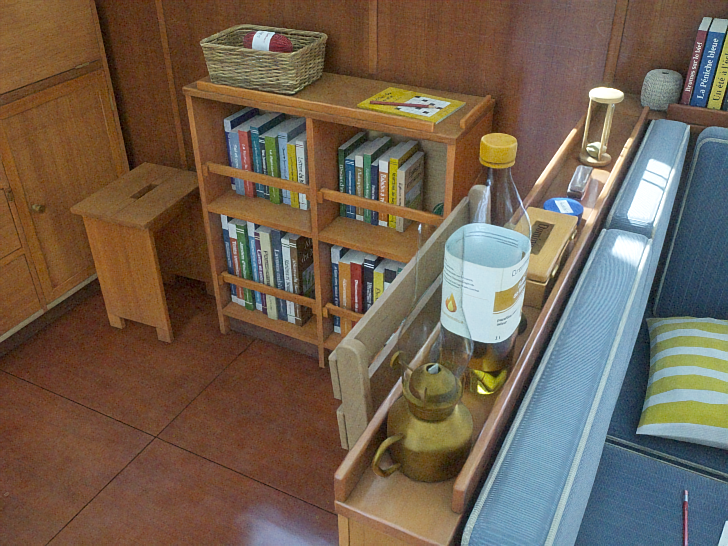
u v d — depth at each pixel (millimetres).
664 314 1537
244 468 1771
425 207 1945
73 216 2205
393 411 662
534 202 1081
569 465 664
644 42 1492
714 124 1378
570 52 1572
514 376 727
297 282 2010
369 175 1805
